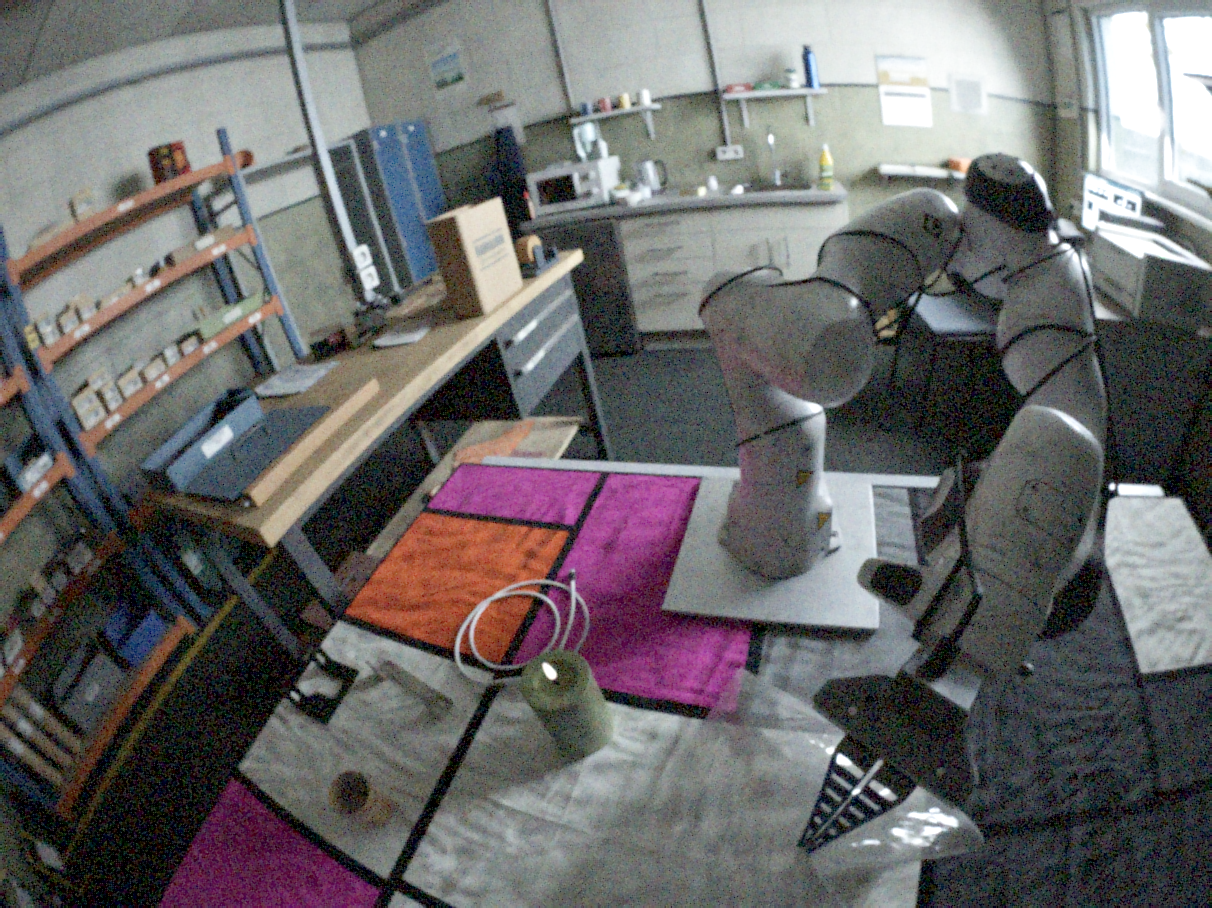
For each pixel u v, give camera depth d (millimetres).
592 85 2579
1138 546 526
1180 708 309
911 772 239
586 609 701
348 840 441
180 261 1596
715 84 2398
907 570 281
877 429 2045
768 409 576
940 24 1718
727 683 571
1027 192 374
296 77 1167
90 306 1204
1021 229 403
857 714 275
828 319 427
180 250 1583
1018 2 1396
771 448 572
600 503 893
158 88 1400
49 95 760
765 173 2654
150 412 1849
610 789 485
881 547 688
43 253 895
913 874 328
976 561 251
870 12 1833
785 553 656
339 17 2355
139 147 1443
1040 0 1310
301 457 809
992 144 2041
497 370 1442
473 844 442
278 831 440
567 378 2967
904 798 239
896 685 201
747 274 524
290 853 416
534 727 564
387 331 1390
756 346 491
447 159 3113
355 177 2716
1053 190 2024
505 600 745
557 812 469
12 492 1064
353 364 1209
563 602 724
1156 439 1196
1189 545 477
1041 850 286
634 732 540
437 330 1268
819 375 436
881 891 325
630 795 476
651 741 527
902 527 708
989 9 1519
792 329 446
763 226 2374
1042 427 250
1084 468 226
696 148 2679
